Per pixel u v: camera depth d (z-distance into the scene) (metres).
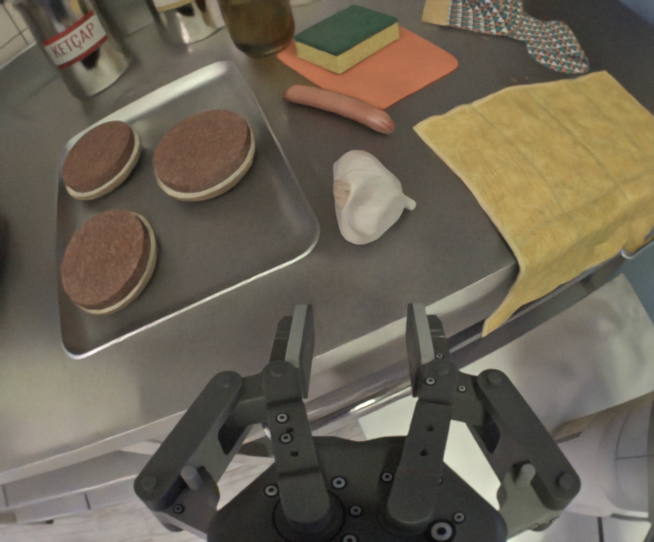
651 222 0.387
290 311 0.311
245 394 0.145
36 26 0.355
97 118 0.463
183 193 0.344
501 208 0.316
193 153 0.345
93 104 0.482
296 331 0.167
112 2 0.497
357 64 0.422
